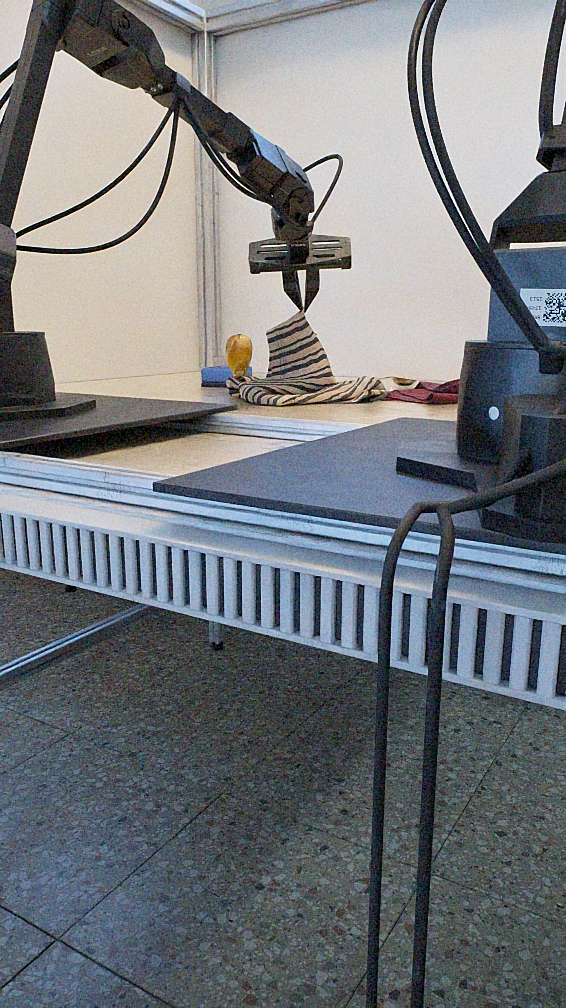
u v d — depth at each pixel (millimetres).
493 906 1137
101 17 762
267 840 1279
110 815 1343
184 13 1590
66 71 1401
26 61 760
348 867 1217
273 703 1737
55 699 1751
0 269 739
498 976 1016
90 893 1160
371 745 1567
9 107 774
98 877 1193
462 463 467
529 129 1395
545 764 1503
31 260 1388
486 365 470
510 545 345
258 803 1377
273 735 1604
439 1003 975
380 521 377
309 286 1119
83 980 1006
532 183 492
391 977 1013
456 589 359
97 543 470
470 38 1415
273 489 434
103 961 1037
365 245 1606
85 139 1459
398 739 1591
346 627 387
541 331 433
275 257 1094
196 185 1746
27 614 2255
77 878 1191
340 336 1680
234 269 1787
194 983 1003
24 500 531
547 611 332
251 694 1779
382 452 559
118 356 1610
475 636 352
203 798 1392
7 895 1155
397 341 1613
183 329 1780
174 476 499
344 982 1006
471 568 380
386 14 1485
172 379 1586
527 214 489
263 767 1488
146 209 1625
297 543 428
